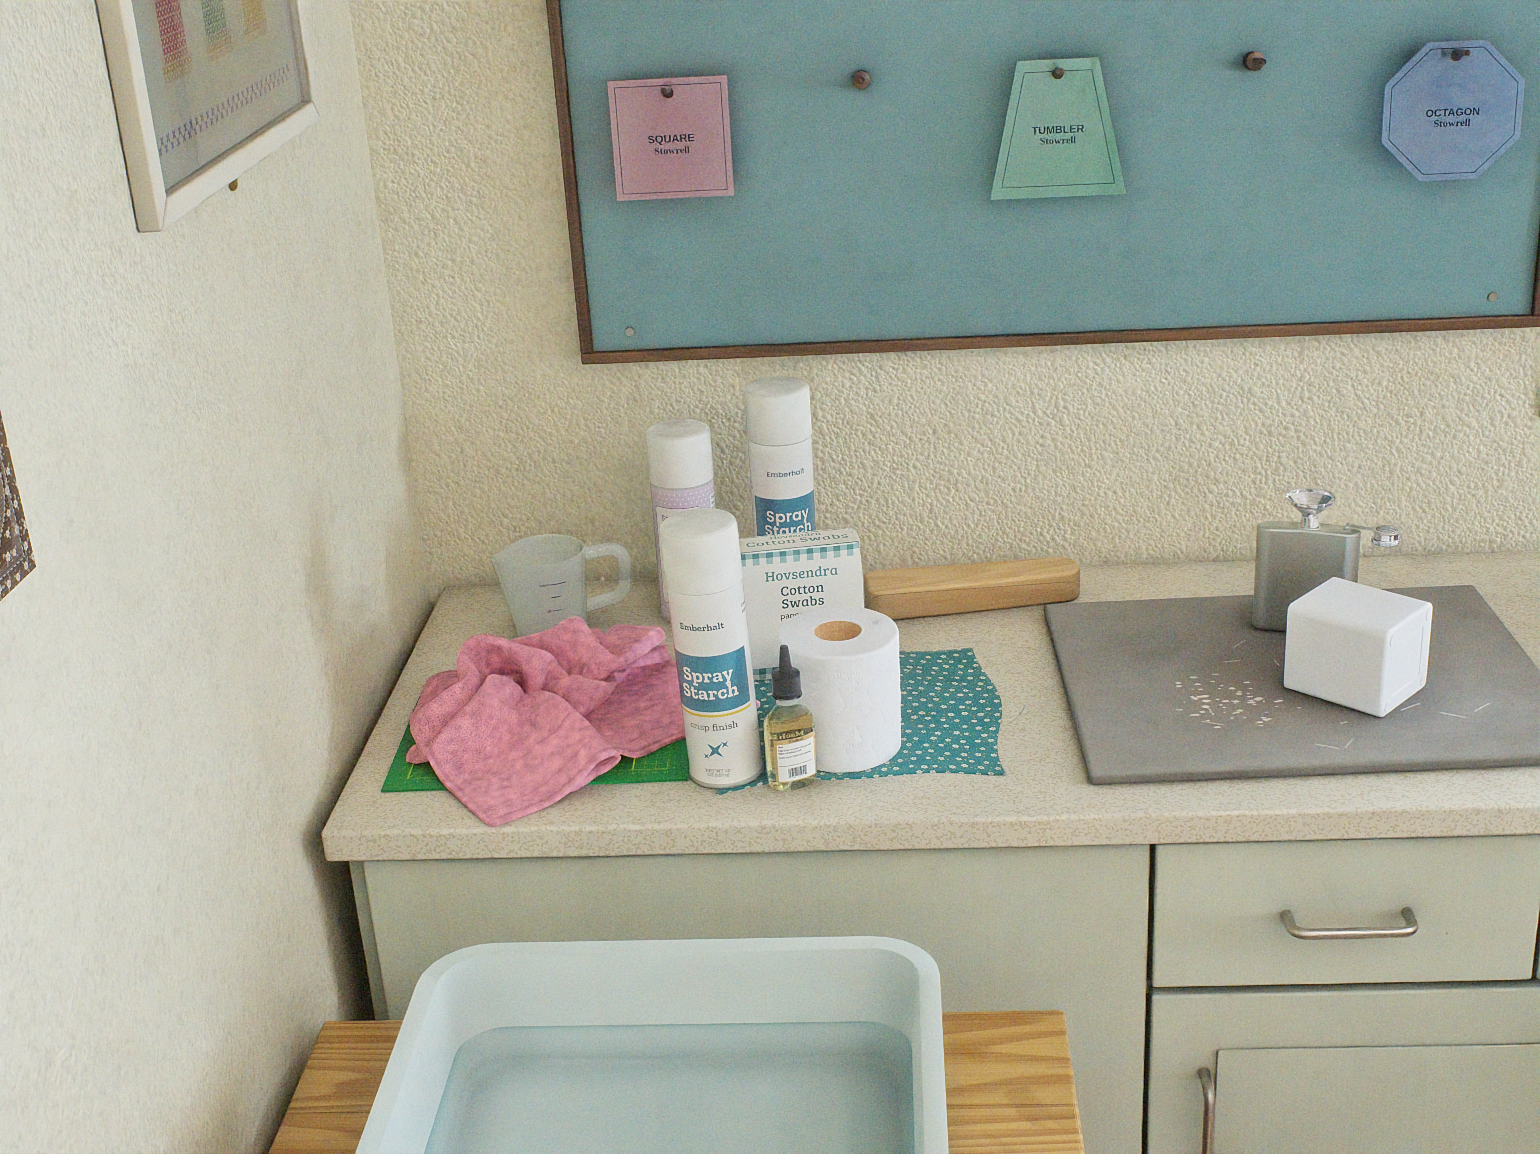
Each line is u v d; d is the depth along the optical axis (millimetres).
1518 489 2015
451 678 1852
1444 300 1915
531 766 1695
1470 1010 1662
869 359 1996
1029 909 1646
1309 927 1636
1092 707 1740
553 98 1906
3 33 1139
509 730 1730
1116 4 1818
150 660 1335
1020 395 2003
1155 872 1624
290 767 1631
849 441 2034
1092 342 1945
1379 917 1629
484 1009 1506
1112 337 1942
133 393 1320
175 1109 1352
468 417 2046
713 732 1645
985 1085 1502
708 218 1922
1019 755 1692
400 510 2018
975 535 2069
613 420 2038
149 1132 1304
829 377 2006
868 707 1658
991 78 1852
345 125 1856
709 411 2028
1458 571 1990
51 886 1168
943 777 1665
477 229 1963
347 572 1818
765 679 1852
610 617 2009
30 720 1148
